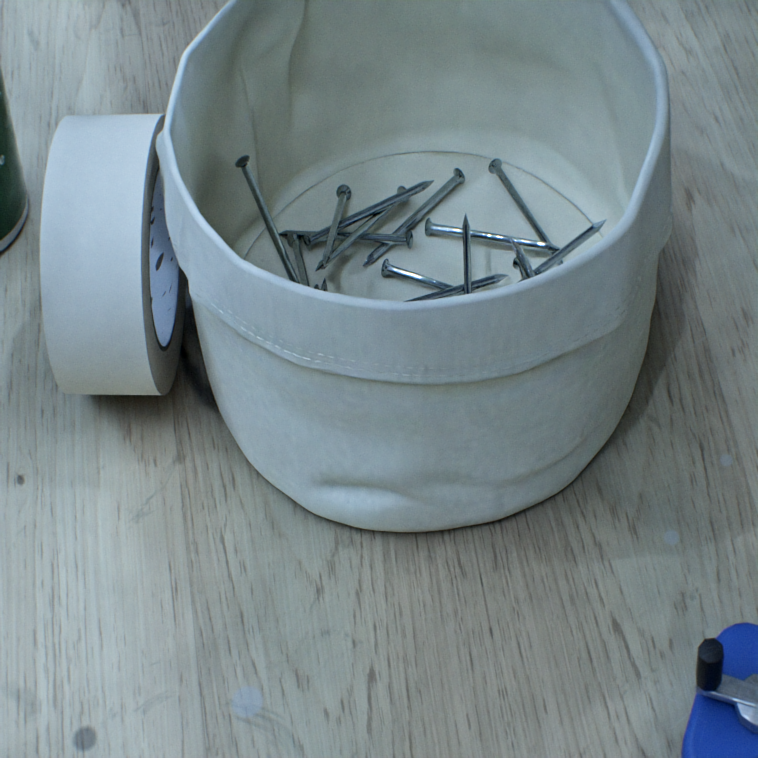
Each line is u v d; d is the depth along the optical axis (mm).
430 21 1067
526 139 1104
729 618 934
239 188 1060
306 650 937
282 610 950
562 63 1051
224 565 967
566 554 960
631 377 985
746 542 957
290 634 943
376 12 1060
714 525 964
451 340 875
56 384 1036
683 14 1170
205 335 968
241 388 957
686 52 1151
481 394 905
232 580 961
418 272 1063
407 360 881
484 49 1080
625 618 937
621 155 1040
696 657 923
